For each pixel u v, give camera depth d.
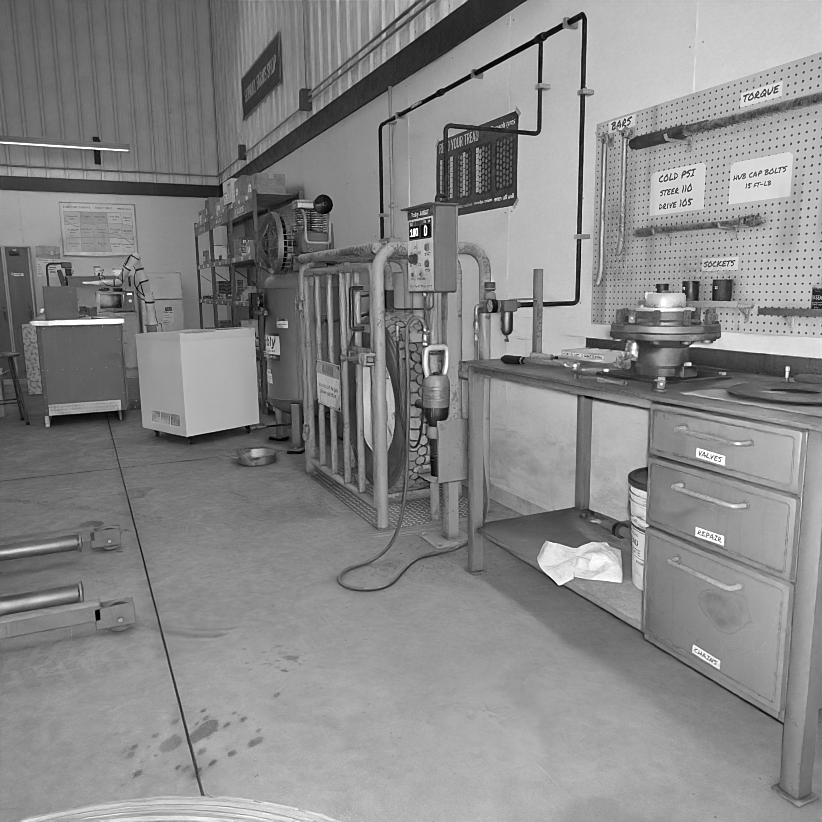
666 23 2.646
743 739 1.891
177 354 5.425
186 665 2.301
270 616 2.638
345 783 1.743
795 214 2.211
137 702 2.098
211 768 1.804
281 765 1.812
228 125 9.687
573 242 3.240
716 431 1.758
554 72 3.263
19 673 2.266
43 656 2.370
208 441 5.703
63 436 5.975
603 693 2.113
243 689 2.158
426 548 3.304
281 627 2.551
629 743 1.881
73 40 9.504
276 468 4.816
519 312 3.682
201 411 5.580
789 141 2.209
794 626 1.625
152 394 5.741
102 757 1.852
